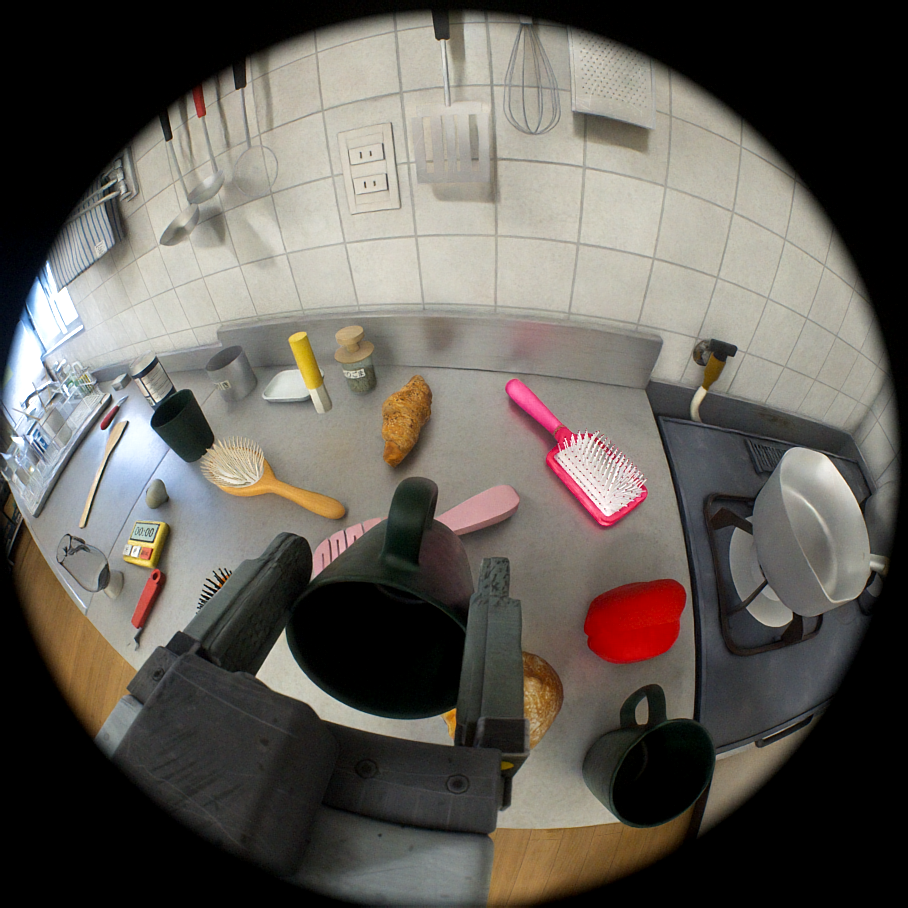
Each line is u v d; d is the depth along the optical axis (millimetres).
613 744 164
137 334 580
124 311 520
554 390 491
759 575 264
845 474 336
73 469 471
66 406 755
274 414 498
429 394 461
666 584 227
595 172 272
